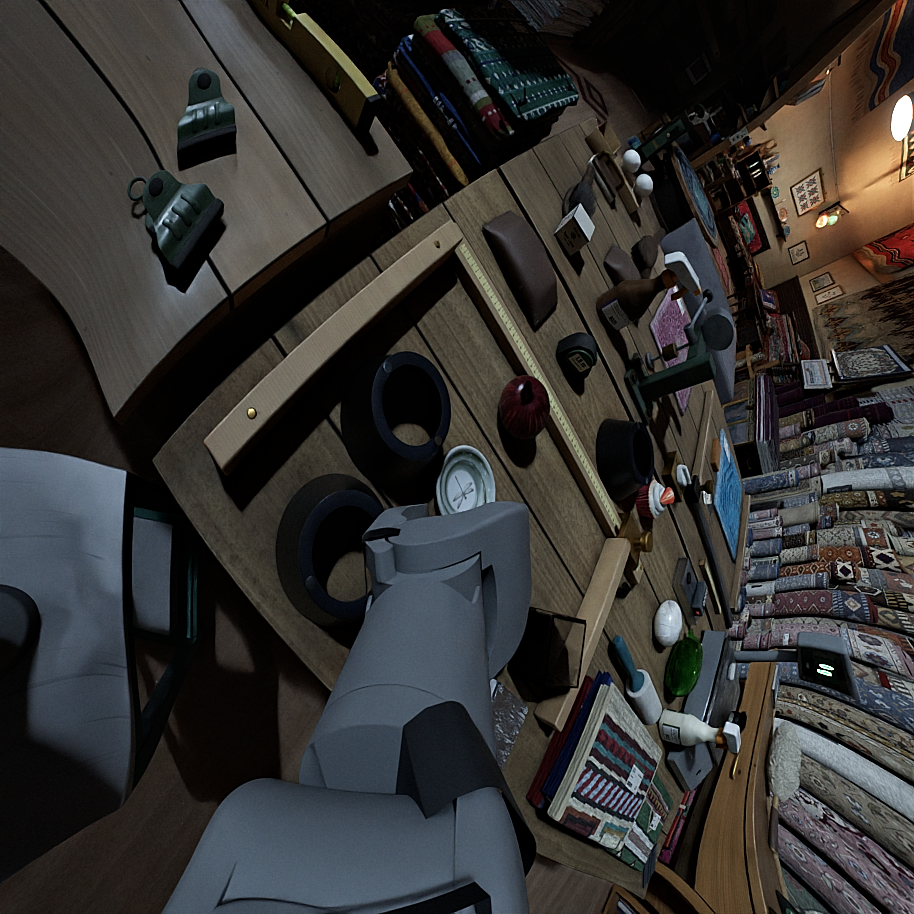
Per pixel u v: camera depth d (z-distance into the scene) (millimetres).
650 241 907
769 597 1903
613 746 477
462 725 76
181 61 283
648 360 846
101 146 235
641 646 665
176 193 260
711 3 3517
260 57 344
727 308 1834
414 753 72
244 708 914
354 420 380
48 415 663
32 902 587
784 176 4036
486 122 773
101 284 231
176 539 740
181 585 766
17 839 221
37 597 233
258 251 333
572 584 569
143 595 633
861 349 2655
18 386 640
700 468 910
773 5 3254
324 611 304
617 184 923
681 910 1376
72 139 226
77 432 709
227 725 873
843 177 3675
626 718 501
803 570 1842
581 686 532
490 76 741
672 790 722
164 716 397
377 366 377
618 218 905
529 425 479
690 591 759
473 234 554
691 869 1247
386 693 91
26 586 231
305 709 1014
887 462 2091
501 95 760
